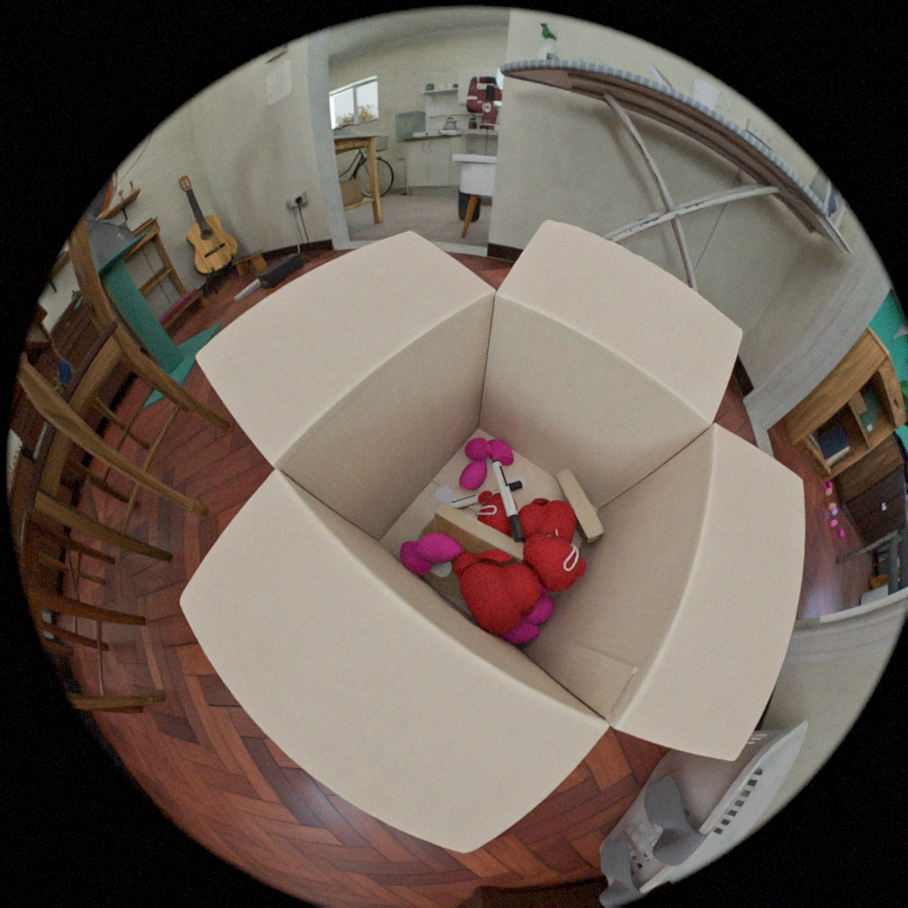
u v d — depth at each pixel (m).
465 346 0.297
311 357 0.181
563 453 0.421
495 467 0.419
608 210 0.591
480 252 1.008
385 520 0.404
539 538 0.306
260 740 0.219
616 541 0.304
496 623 0.266
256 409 0.159
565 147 0.413
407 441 0.321
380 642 0.120
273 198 0.719
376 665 0.113
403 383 0.244
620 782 0.208
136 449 0.478
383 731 0.094
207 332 0.749
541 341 0.287
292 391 0.172
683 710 0.084
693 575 0.135
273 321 0.171
